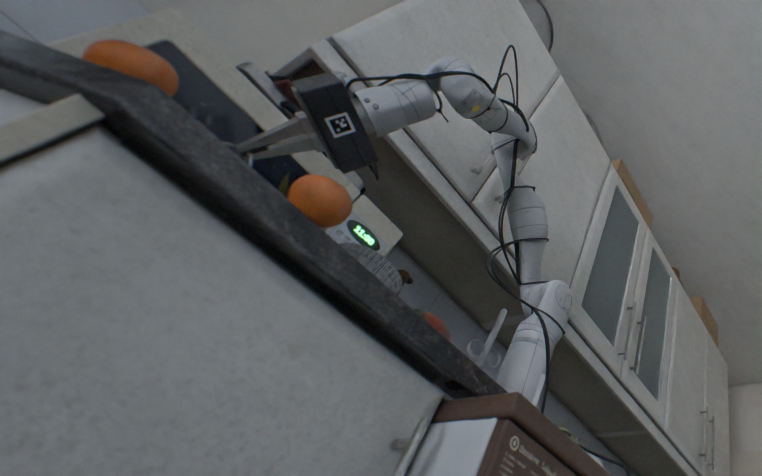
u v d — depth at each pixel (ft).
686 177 8.548
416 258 4.320
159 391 1.202
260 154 2.051
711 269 10.110
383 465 1.690
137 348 1.185
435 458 1.800
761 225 9.033
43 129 1.133
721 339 11.805
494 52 4.527
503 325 4.865
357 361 1.700
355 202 2.740
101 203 1.193
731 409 12.703
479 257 4.156
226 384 1.333
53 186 1.124
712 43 6.827
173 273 1.288
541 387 2.753
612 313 5.483
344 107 2.128
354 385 1.668
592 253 5.344
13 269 1.037
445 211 3.818
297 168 2.526
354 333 1.726
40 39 2.483
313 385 1.543
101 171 1.208
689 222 9.287
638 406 5.568
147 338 1.207
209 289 1.353
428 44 3.674
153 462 1.160
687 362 7.398
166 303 1.258
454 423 1.902
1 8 2.384
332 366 1.615
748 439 11.849
